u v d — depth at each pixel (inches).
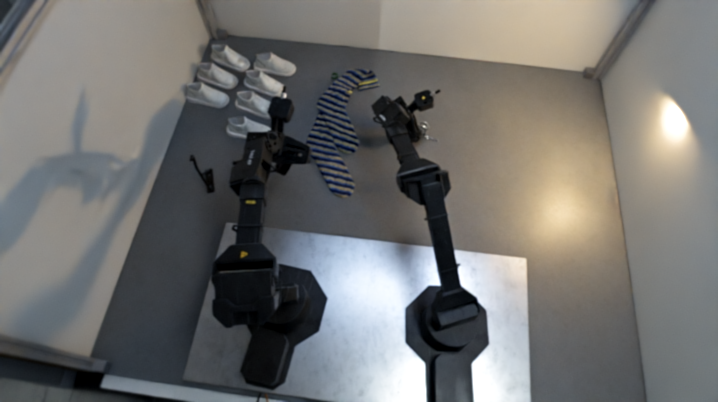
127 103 43.41
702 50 38.59
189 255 46.59
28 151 31.84
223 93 55.18
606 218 49.20
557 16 51.71
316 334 42.82
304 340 42.43
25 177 31.85
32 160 32.32
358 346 42.37
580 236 48.19
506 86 57.45
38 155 32.84
